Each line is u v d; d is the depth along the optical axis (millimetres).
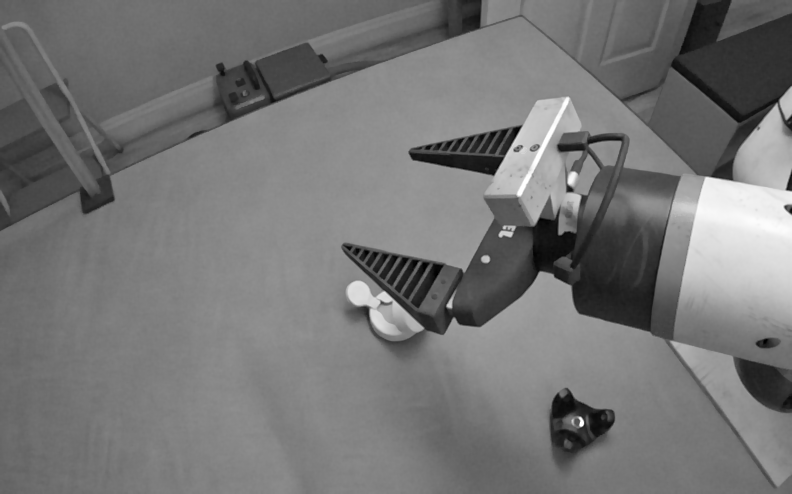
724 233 265
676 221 281
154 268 794
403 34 2394
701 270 269
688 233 276
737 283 258
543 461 616
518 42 1063
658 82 2133
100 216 858
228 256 801
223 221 838
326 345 715
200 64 2044
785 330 247
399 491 606
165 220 845
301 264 788
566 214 340
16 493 596
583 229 310
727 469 587
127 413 665
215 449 639
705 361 662
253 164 903
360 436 645
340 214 835
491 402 662
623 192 307
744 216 264
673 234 280
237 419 661
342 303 750
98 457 630
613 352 689
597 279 309
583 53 1797
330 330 728
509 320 724
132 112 2037
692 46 2236
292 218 835
